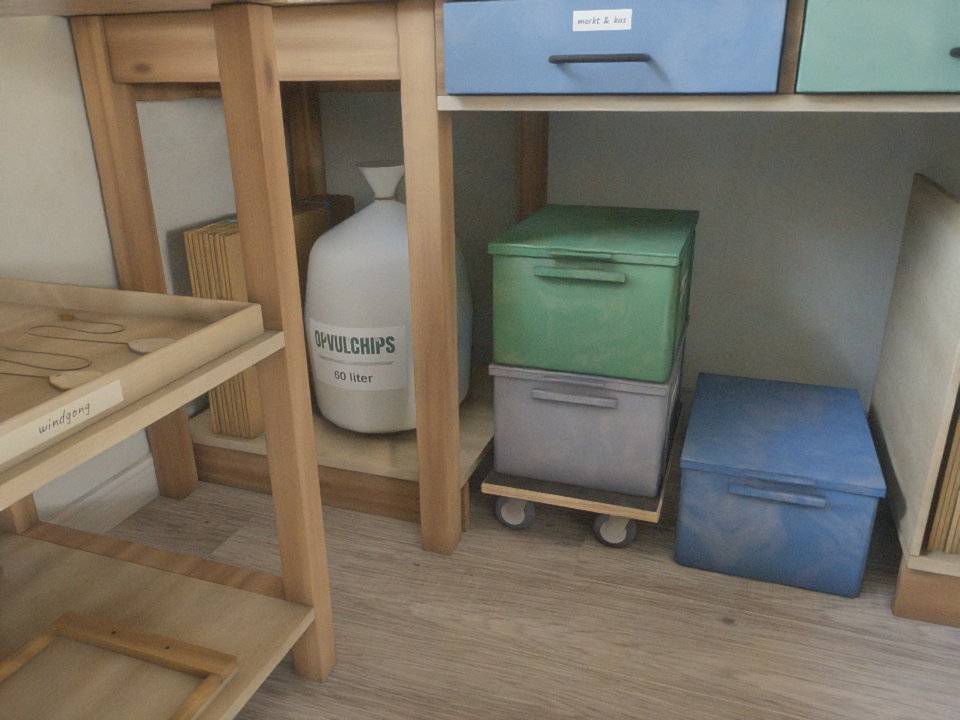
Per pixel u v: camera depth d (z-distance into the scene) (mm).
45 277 1214
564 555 1295
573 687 1017
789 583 1203
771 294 1597
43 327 848
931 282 1138
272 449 912
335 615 1159
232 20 737
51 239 1217
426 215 1091
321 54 1072
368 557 1297
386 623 1140
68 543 1121
